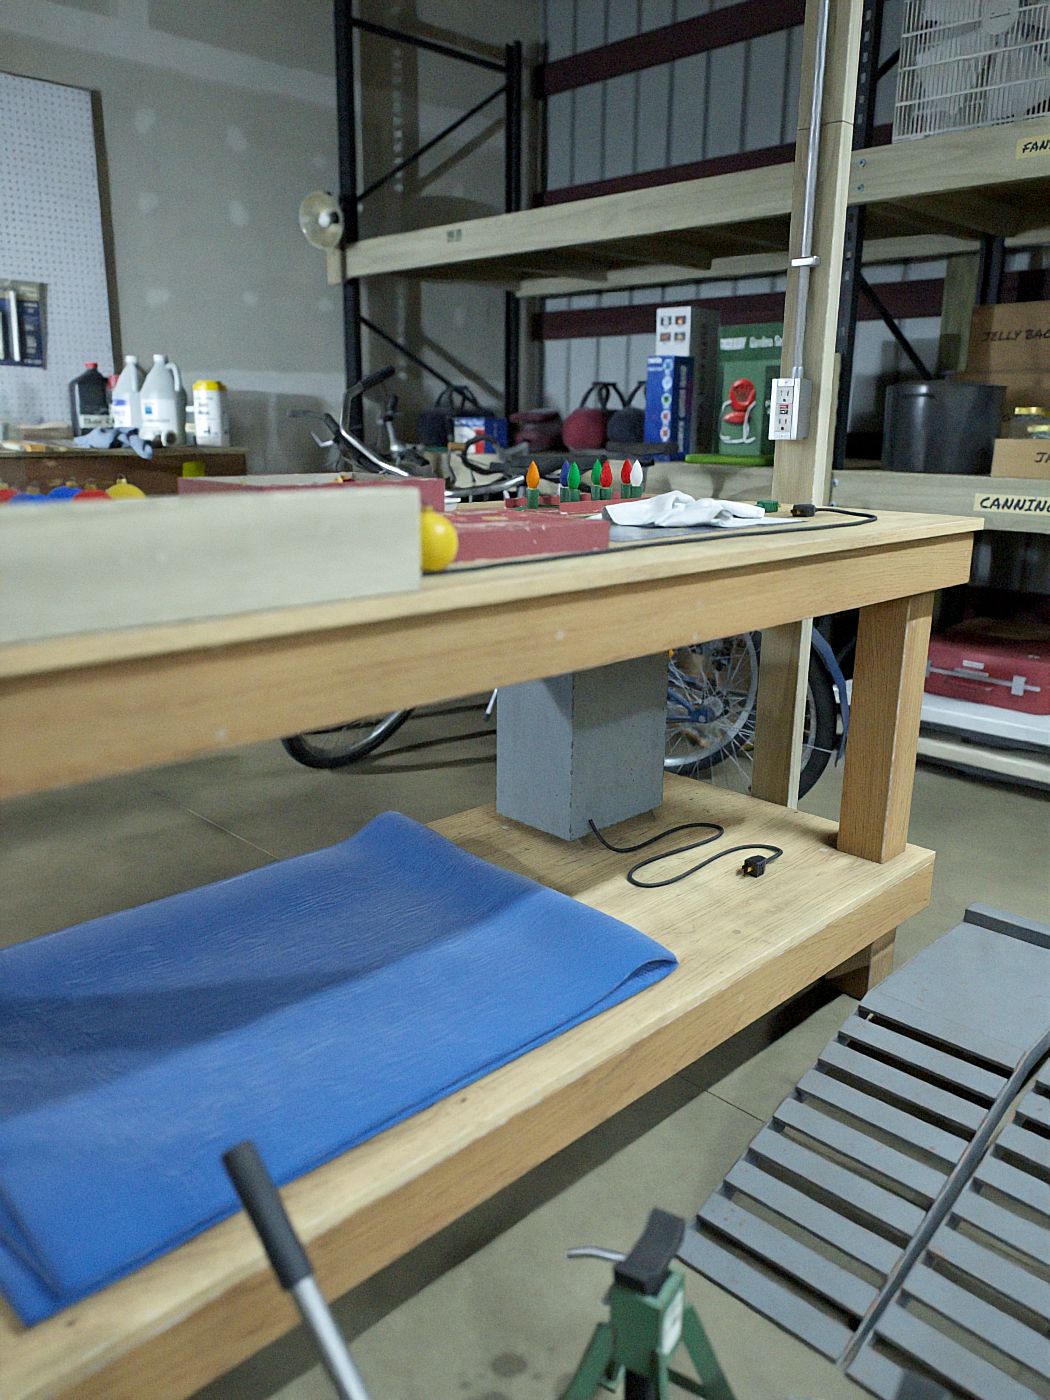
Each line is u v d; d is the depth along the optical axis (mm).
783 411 1903
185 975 1392
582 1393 996
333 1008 1318
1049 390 3212
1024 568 4069
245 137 4318
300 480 1510
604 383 4279
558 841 1918
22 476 3080
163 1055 1217
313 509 839
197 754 821
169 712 797
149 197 4098
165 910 1527
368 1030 1269
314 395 4776
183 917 1509
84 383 3924
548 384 5637
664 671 1958
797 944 1587
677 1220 1002
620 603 1142
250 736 851
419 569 926
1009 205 3534
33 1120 1077
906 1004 1581
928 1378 1155
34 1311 883
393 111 4773
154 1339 901
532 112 5328
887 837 1826
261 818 2750
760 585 1326
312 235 4482
